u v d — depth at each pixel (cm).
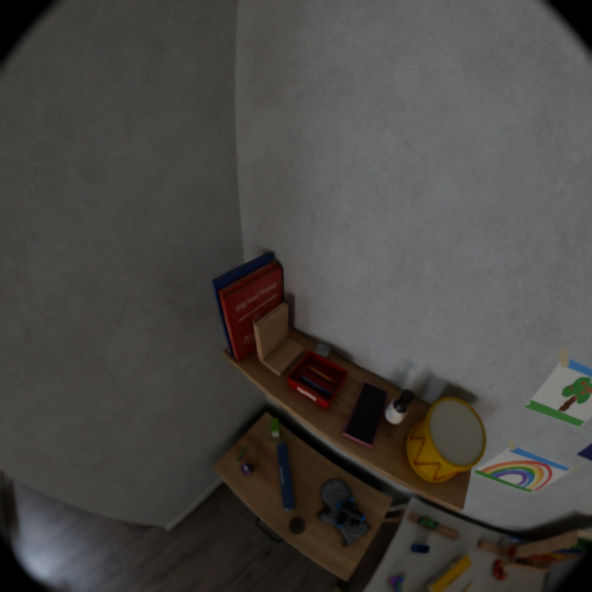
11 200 10.6
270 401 111.5
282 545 75.2
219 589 47.6
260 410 114.3
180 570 51.2
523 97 10.1
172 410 59.0
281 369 50.6
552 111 7.8
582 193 9.3
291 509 63.1
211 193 47.6
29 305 18.2
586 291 12.6
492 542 32.0
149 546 56.9
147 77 21.5
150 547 56.6
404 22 13.6
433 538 44.7
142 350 45.0
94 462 33.9
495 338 27.5
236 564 62.5
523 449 26.4
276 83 31.9
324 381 49.4
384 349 46.0
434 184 25.7
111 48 12.2
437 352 37.1
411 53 16.6
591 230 9.8
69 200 20.9
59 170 17.0
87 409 32.5
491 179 19.4
